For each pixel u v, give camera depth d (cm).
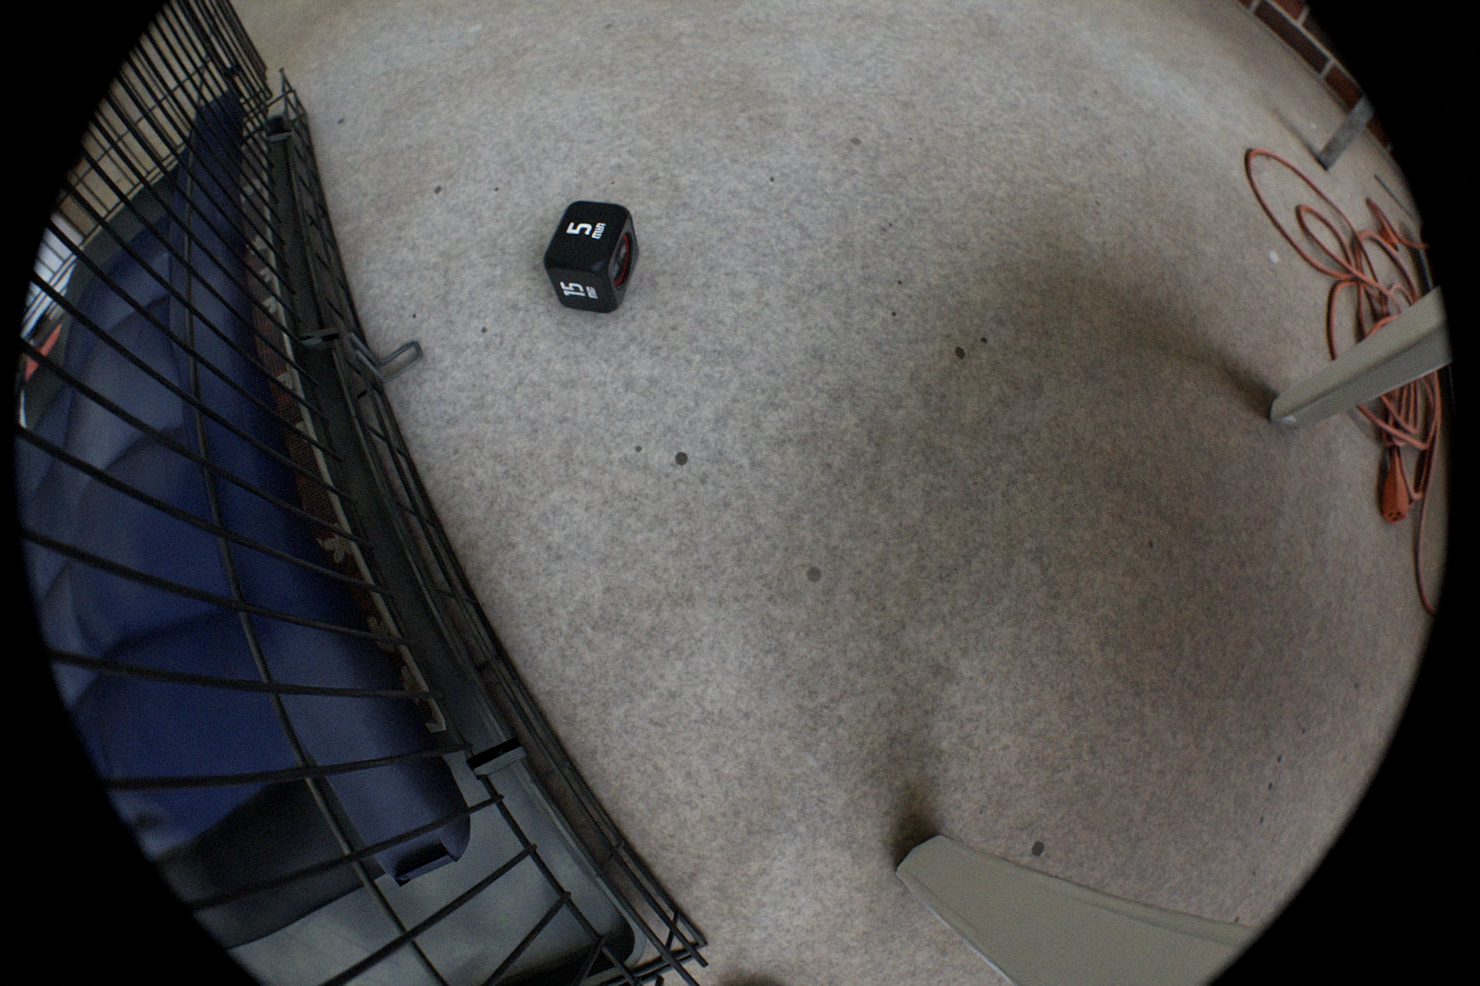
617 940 31.6
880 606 41.0
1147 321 49.0
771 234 51.3
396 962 29.7
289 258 50.6
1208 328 49.0
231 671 27.1
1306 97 69.3
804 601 41.2
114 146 15.9
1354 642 37.6
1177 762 35.9
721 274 49.9
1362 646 37.3
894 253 50.7
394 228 52.5
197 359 20.9
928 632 40.4
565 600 41.2
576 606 41.1
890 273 50.0
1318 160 61.1
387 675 26.5
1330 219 56.8
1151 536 42.3
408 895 32.1
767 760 37.6
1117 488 43.7
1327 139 64.8
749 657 40.0
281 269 50.1
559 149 55.3
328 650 24.3
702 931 33.2
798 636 40.4
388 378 45.7
